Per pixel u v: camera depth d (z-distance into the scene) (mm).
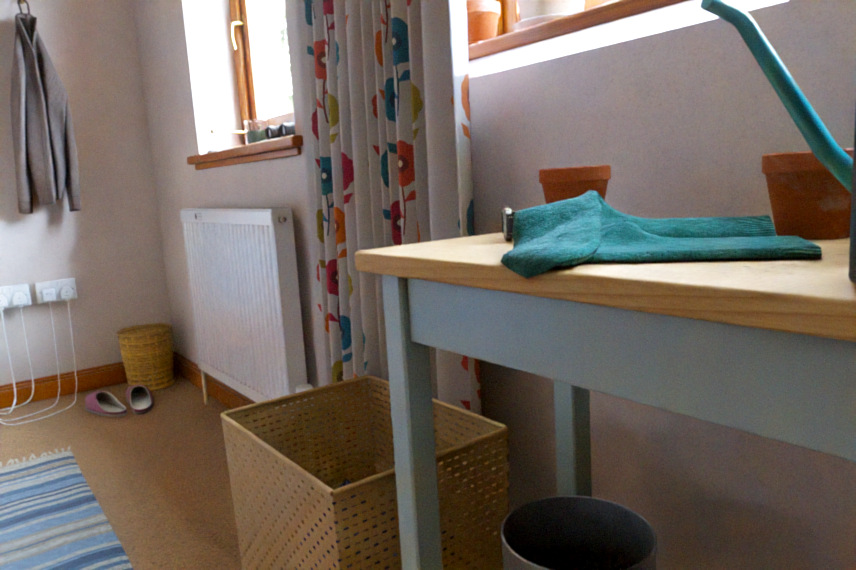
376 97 1274
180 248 2785
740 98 816
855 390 360
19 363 2712
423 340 684
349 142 1345
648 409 991
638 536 812
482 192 1219
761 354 399
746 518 888
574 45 1113
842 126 730
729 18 363
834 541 800
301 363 1860
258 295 1913
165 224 2914
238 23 2386
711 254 481
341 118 1334
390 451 1345
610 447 1060
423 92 1155
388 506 918
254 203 2083
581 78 1004
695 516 951
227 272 2094
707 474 926
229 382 2228
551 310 533
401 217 1217
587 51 988
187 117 2479
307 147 1509
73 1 2709
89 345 2863
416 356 711
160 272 3011
